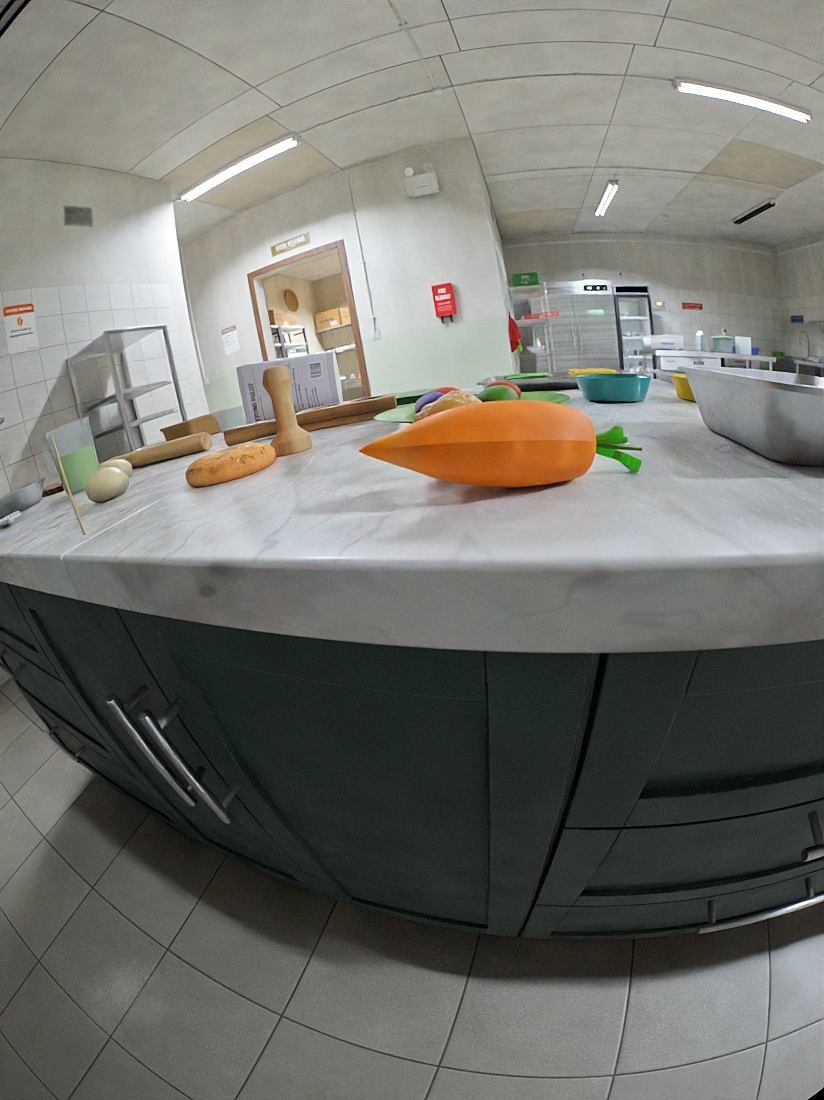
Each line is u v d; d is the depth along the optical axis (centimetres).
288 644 21.8
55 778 88.3
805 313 358.1
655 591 11.4
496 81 145.9
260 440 57.0
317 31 90.2
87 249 165.2
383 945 51.4
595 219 431.2
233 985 41.4
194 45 75.8
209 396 422.4
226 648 24.1
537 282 369.6
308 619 16.5
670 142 186.7
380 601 14.9
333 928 55.4
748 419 18.1
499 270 316.7
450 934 52.2
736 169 191.9
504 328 307.5
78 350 179.1
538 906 32.9
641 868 25.4
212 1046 27.0
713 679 14.8
